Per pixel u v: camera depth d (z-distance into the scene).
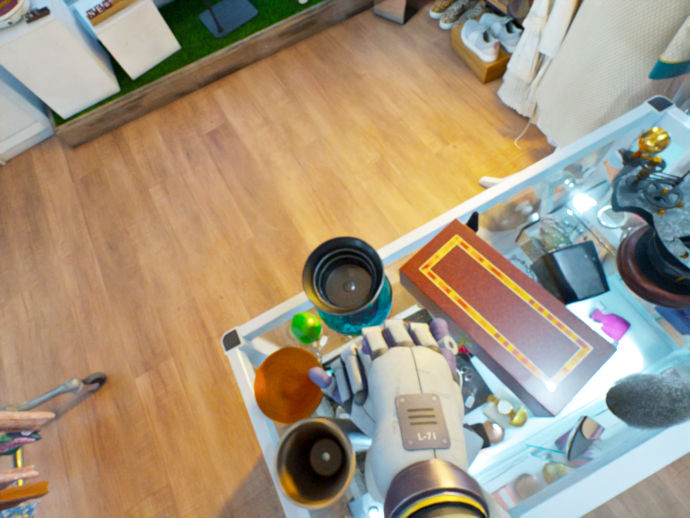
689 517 1.195
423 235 0.730
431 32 2.178
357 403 0.424
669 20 0.760
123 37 2.050
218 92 2.287
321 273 0.536
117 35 2.027
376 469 0.263
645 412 0.481
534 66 1.584
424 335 0.351
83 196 2.150
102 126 2.270
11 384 1.774
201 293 1.787
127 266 1.917
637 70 0.848
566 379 0.523
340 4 2.245
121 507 1.488
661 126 0.768
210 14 2.336
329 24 2.321
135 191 2.098
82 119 2.185
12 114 2.162
